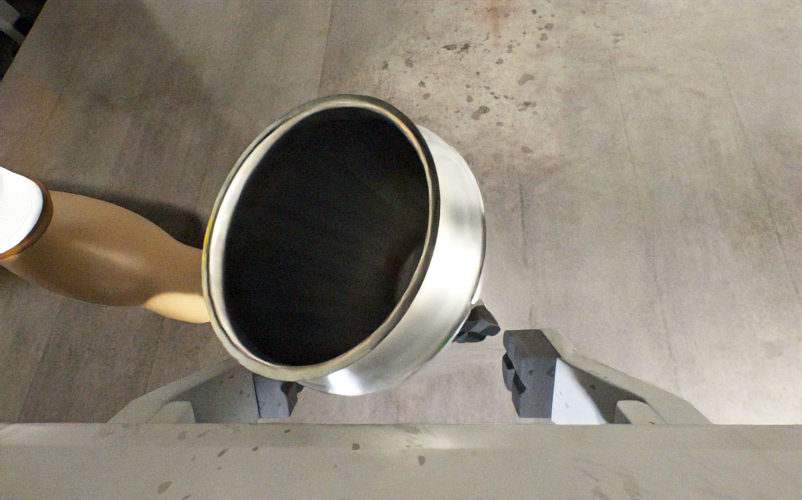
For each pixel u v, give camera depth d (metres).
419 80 0.372
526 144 0.335
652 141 0.326
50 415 0.281
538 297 0.284
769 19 0.365
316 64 0.391
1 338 0.307
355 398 0.269
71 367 0.294
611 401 0.071
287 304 0.102
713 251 0.287
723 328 0.266
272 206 0.098
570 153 0.328
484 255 0.063
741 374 0.254
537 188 0.318
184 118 0.379
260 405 0.090
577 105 0.346
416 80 0.372
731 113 0.330
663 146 0.323
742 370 0.255
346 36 0.403
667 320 0.271
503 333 0.104
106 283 0.188
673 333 0.267
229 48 0.410
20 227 0.148
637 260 0.289
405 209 0.141
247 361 0.063
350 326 0.127
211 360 0.287
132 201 0.347
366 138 0.094
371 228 0.140
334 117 0.076
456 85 0.366
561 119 0.342
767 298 0.271
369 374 0.062
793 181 0.302
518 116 0.347
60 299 0.316
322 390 0.070
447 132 0.347
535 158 0.329
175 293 0.239
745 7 0.373
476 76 0.368
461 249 0.060
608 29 0.377
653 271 0.285
